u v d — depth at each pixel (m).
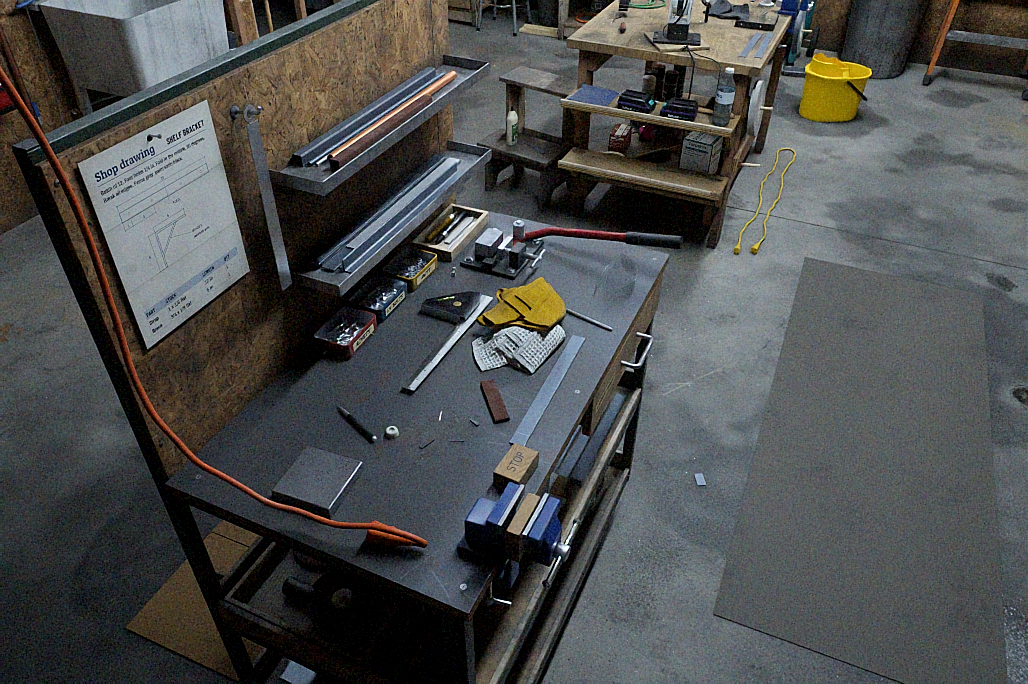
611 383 1.488
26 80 3.310
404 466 1.219
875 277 3.164
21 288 3.076
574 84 3.461
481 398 1.341
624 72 4.980
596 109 2.994
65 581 2.039
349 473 1.178
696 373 2.699
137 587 2.026
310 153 1.263
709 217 3.253
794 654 1.891
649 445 2.431
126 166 0.966
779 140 4.191
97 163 0.927
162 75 3.233
